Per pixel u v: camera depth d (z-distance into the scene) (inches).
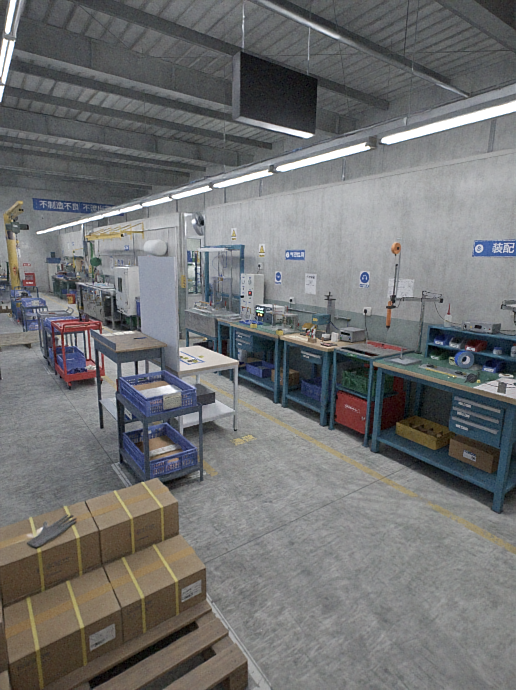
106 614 64.77
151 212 775.20
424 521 107.54
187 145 443.98
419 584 86.83
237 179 181.61
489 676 68.12
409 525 105.84
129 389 123.45
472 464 124.27
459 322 141.92
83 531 73.49
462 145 291.06
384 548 97.35
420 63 269.73
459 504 115.22
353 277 178.64
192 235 325.27
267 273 229.60
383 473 131.11
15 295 385.26
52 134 369.30
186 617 72.39
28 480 124.59
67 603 66.69
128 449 131.36
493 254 130.27
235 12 215.90
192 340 332.84
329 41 243.49
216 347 237.71
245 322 215.11
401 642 73.76
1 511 109.57
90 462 135.70
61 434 156.49
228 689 64.12
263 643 73.17
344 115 350.13
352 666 69.33
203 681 61.65
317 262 195.93
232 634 74.81
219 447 147.37
